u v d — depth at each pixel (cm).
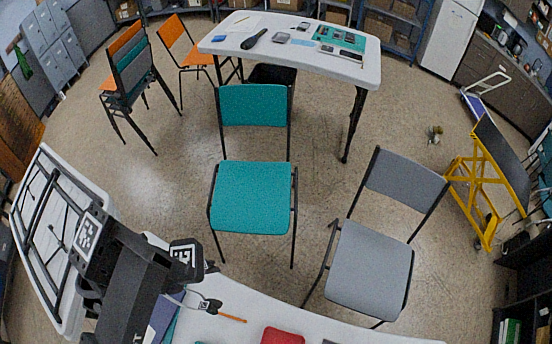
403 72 236.1
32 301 94.9
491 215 135.2
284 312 56.9
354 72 107.4
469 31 162.9
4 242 85.8
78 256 11.4
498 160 95.5
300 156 172.5
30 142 174.1
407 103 207.0
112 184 161.4
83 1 228.3
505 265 115.9
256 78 176.0
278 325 55.1
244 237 142.8
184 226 145.6
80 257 11.3
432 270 127.2
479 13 135.2
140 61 124.4
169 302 54.7
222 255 128.4
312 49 117.5
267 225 99.5
